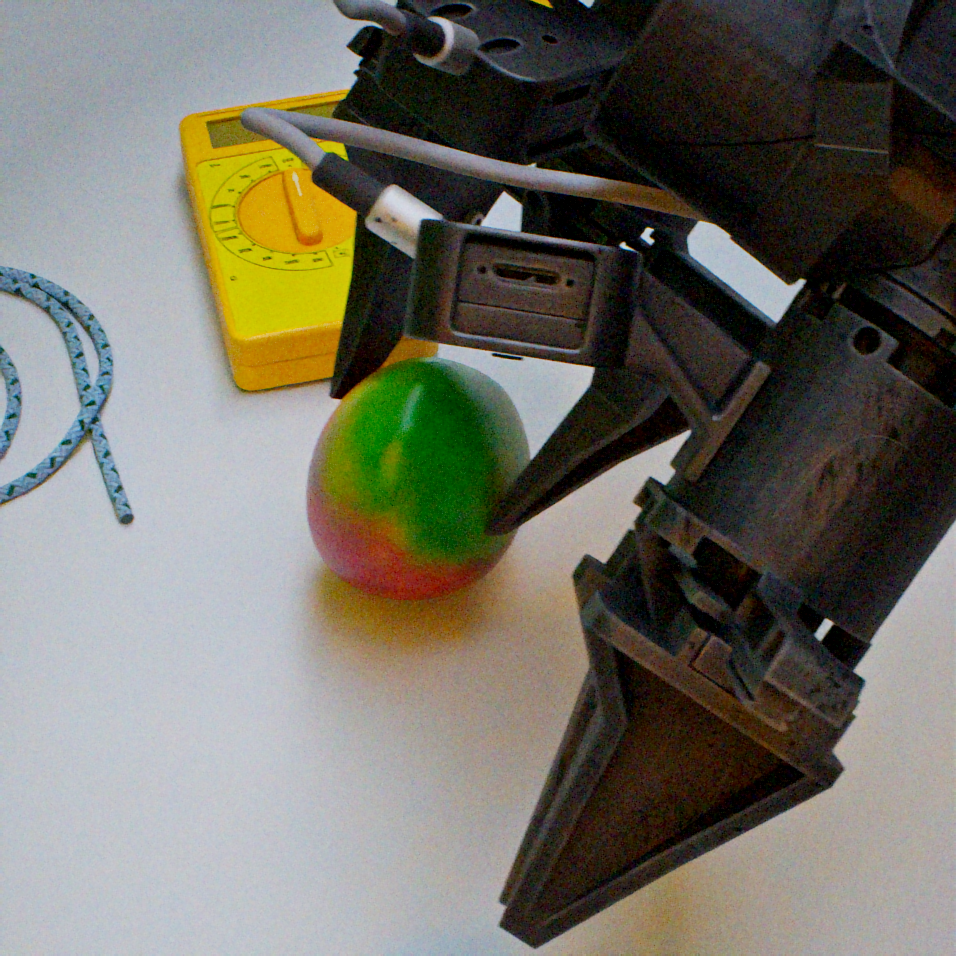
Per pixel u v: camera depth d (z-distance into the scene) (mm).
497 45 455
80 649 608
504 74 445
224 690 601
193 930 555
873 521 419
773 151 400
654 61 396
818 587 422
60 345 681
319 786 582
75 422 649
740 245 434
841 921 561
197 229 716
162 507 641
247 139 710
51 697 598
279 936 554
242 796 580
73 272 702
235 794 580
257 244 675
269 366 660
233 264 670
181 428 660
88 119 752
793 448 418
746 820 431
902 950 557
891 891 567
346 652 610
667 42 394
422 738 593
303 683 603
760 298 702
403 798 581
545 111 461
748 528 421
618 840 448
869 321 424
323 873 566
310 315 656
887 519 420
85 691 599
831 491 416
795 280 425
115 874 564
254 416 664
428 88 461
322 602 620
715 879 568
